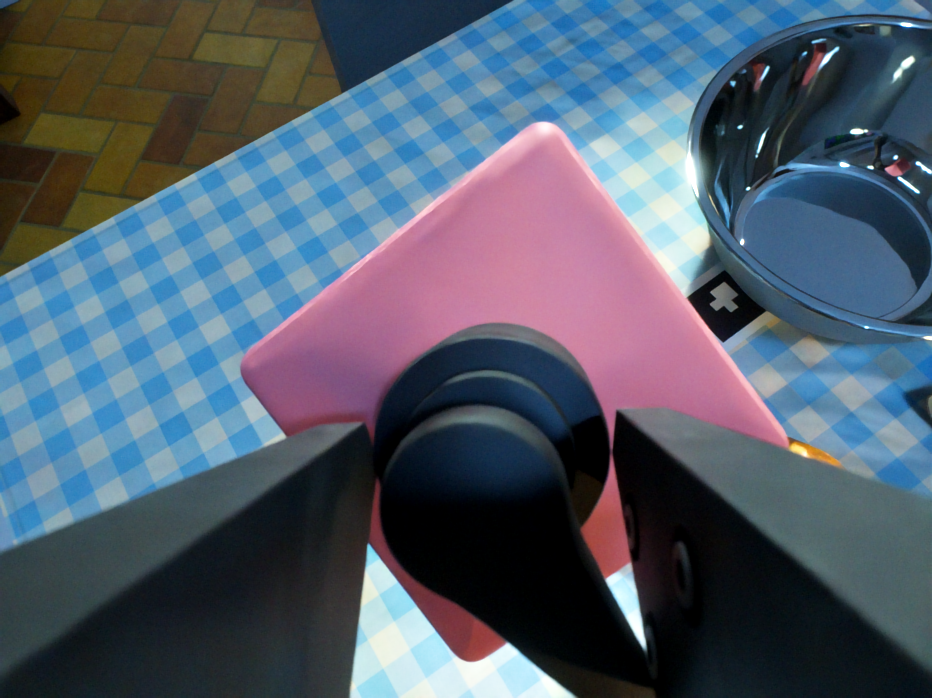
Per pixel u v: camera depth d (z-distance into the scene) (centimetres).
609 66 73.2
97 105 177.2
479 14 145.4
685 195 65.6
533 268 12.1
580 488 9.7
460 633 13.4
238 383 61.5
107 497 58.1
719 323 59.8
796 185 64.9
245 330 63.7
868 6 73.5
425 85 74.3
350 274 12.9
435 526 7.3
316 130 73.0
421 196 68.3
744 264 48.8
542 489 7.2
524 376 9.5
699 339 12.3
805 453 49.7
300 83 174.4
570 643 7.5
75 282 67.5
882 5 73.4
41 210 164.3
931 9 114.3
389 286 12.7
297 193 69.8
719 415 12.3
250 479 6.2
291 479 6.4
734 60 56.6
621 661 7.6
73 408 61.9
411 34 137.4
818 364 57.6
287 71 176.5
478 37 76.6
